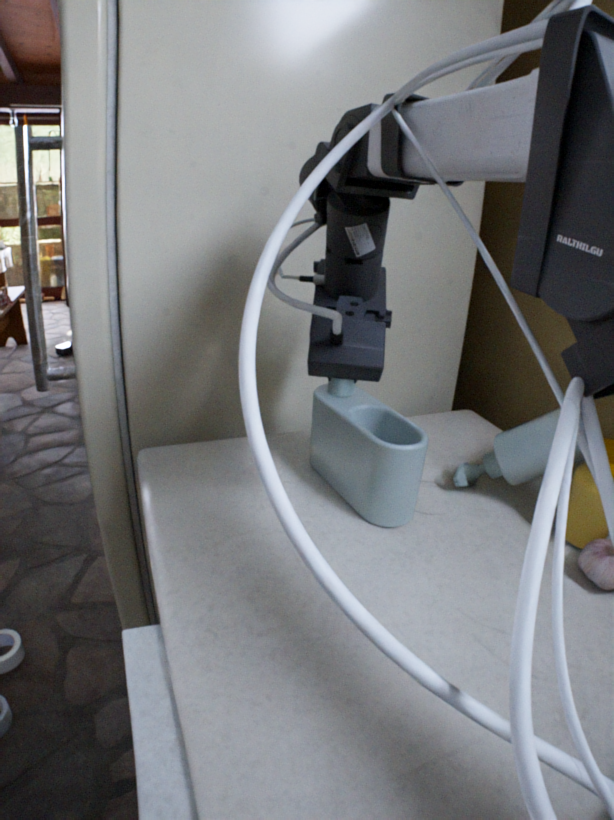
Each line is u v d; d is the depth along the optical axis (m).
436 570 0.435
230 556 0.438
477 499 0.550
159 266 0.572
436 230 0.696
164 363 0.621
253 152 0.560
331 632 0.362
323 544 0.464
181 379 0.638
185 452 0.609
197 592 0.391
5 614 1.250
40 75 3.989
